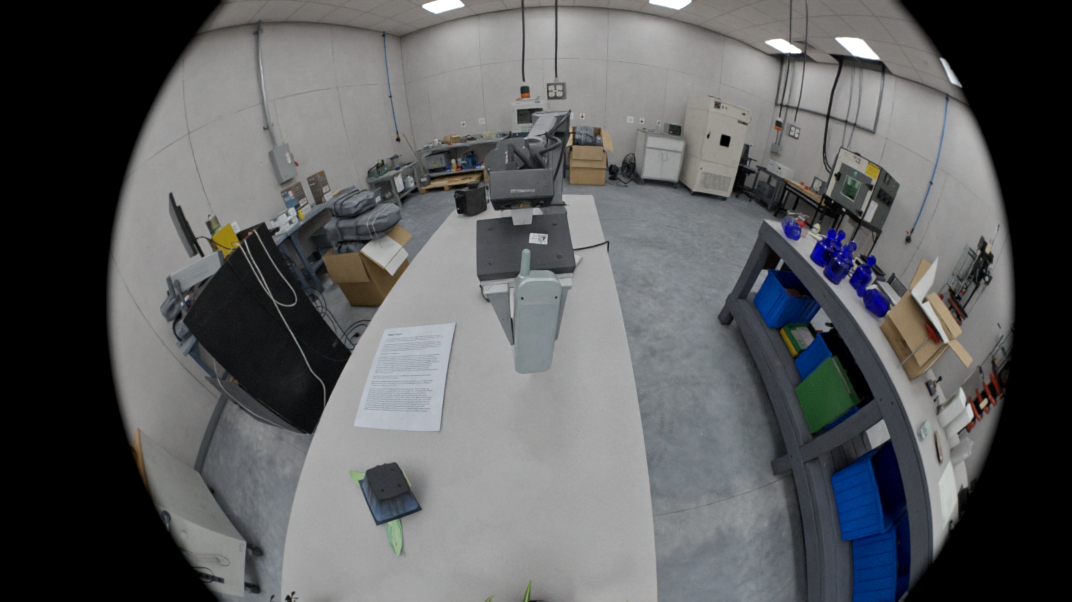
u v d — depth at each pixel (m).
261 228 0.588
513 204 0.252
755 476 0.904
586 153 3.648
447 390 0.461
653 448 1.116
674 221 3.069
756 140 3.967
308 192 2.039
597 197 3.620
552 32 2.921
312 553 0.154
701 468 1.003
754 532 0.679
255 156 1.072
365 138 2.864
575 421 0.423
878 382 0.413
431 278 0.733
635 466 0.357
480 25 2.717
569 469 0.358
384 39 2.198
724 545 0.676
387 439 0.370
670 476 0.997
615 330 0.580
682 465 1.031
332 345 1.118
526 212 0.289
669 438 1.148
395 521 0.257
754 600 0.385
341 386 0.439
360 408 0.407
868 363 0.480
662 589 0.575
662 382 1.405
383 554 0.210
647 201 3.578
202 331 0.306
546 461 0.369
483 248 0.289
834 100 1.717
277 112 1.120
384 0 1.178
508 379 0.486
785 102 2.923
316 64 1.295
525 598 0.123
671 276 2.170
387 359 0.506
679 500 0.899
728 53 2.742
